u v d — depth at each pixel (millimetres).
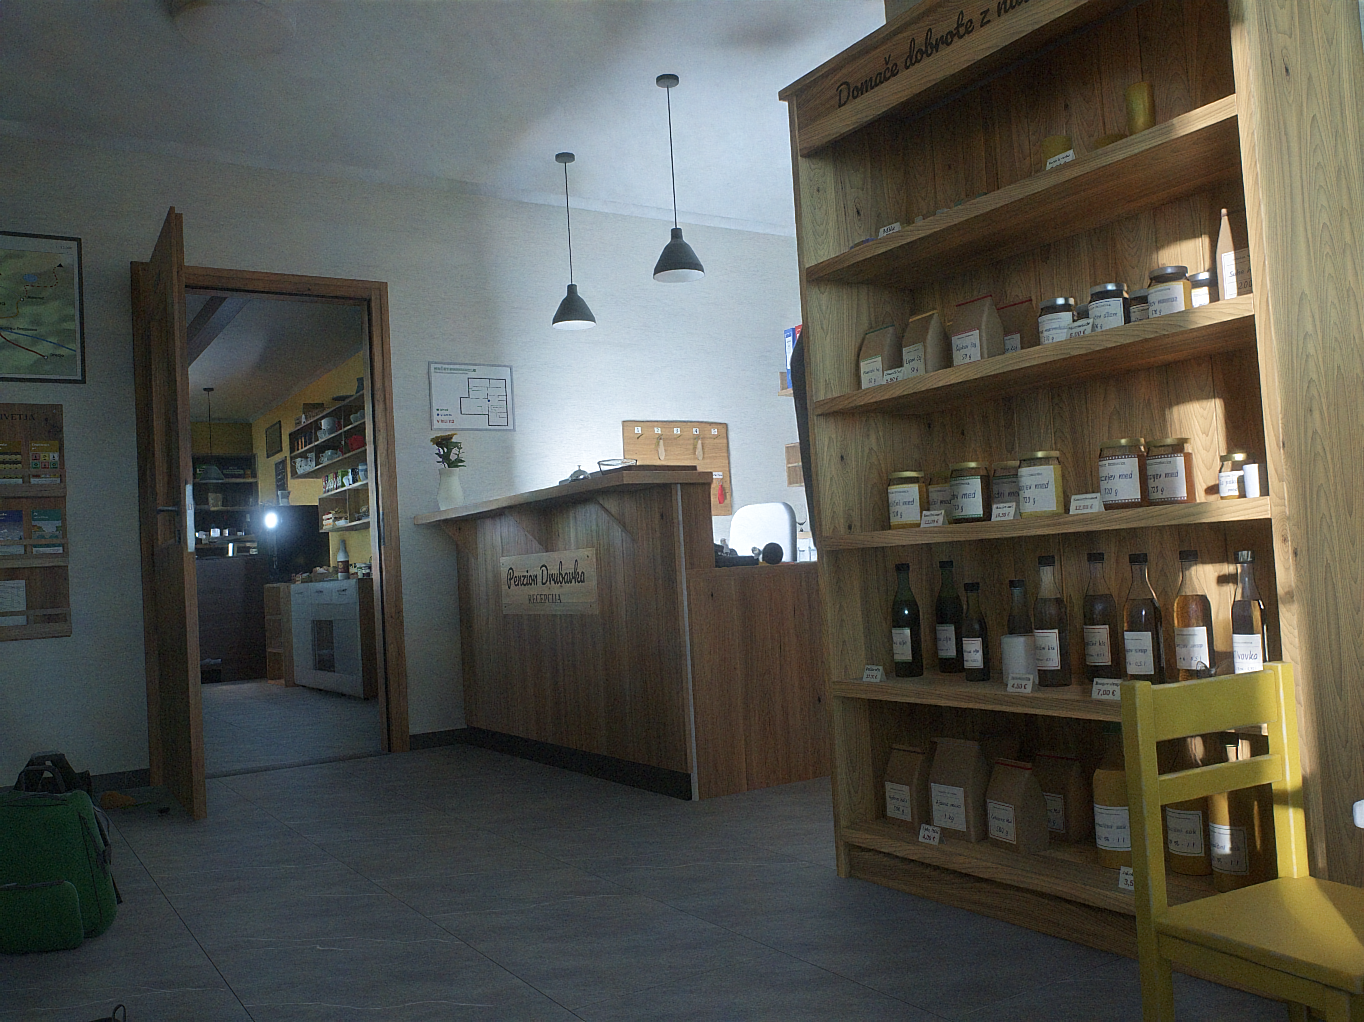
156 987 2199
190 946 2449
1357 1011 1175
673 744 3760
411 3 3777
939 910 2400
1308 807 1747
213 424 12242
